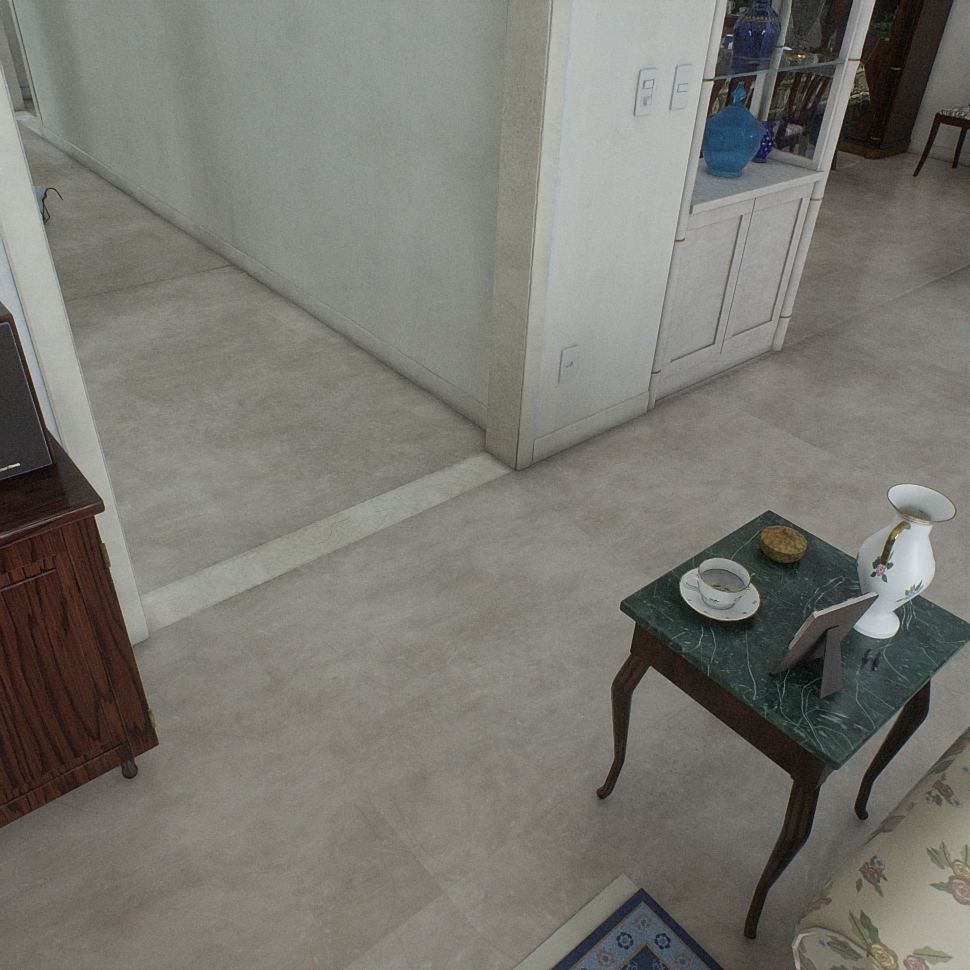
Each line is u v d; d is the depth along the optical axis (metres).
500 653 2.176
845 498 2.814
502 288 2.580
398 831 1.755
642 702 2.064
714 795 1.858
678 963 1.554
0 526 1.321
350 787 1.835
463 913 1.620
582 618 2.294
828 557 1.632
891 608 1.430
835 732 1.286
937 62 6.527
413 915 1.613
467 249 2.805
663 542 2.580
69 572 1.434
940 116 6.045
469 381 3.061
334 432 3.015
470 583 2.390
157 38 4.075
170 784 1.822
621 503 2.737
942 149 6.705
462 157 2.663
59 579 1.425
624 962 1.552
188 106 4.072
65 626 1.474
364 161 3.088
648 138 2.527
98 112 5.062
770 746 1.379
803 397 3.380
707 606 1.495
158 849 1.700
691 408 3.268
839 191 5.859
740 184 3.069
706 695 1.456
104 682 1.593
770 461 2.981
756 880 1.700
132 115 4.663
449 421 3.111
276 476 2.778
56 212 4.809
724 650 1.417
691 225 2.903
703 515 2.702
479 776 1.872
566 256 2.536
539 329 2.591
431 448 2.956
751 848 1.757
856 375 3.559
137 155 4.815
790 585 1.560
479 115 2.537
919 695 1.569
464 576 2.414
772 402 3.335
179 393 3.194
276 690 2.046
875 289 4.375
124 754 1.706
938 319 4.087
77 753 1.625
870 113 6.567
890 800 1.866
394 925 1.596
